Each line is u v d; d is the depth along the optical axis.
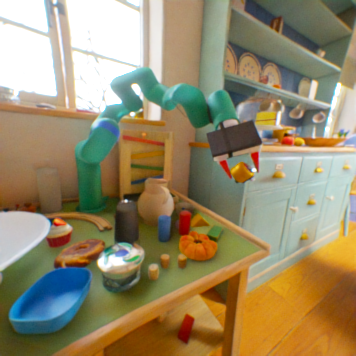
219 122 0.483
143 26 1.033
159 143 0.876
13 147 0.698
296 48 1.180
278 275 1.129
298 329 0.821
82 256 0.398
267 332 0.795
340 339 0.803
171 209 0.629
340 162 1.304
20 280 0.378
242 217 0.809
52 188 0.681
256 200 0.843
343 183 1.430
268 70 1.349
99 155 0.635
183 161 1.129
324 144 1.268
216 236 0.543
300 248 1.245
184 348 0.582
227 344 0.597
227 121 0.476
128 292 0.353
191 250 0.454
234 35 1.052
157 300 0.339
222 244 0.534
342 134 2.461
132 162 0.865
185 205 0.786
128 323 0.299
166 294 0.353
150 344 0.589
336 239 1.610
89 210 0.714
